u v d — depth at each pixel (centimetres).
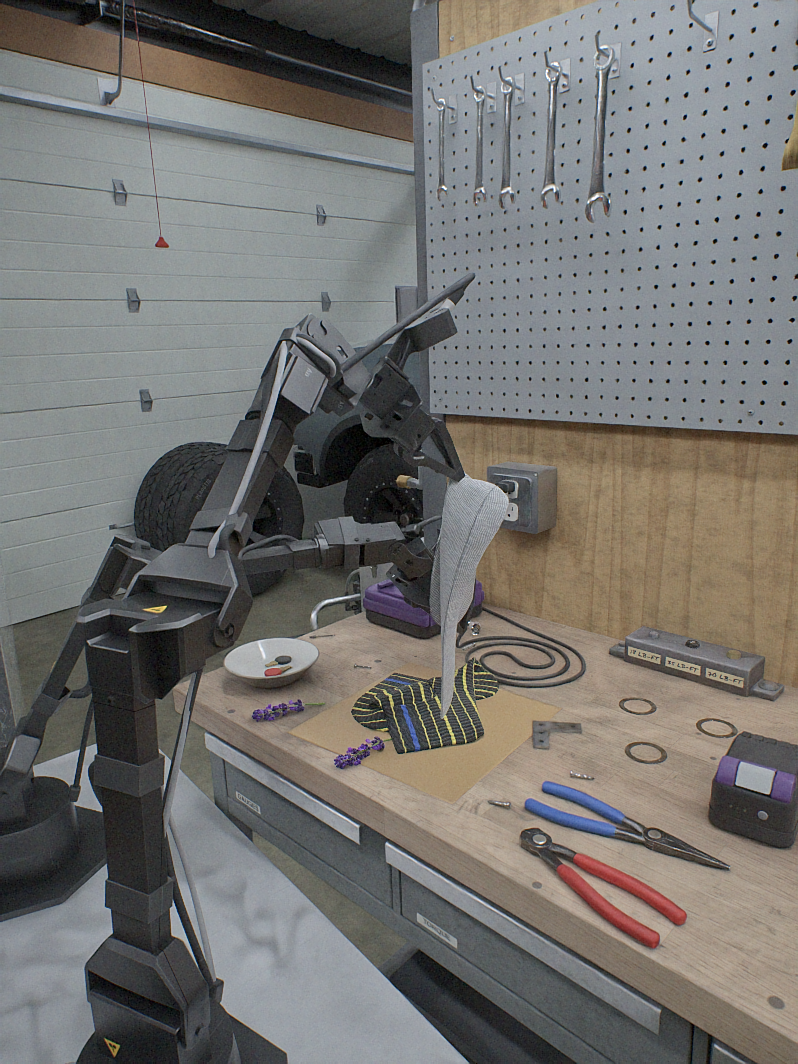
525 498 121.4
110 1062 60.2
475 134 118.1
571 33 104.4
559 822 76.9
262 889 89.5
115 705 53.3
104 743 54.5
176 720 284.8
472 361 127.7
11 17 350.4
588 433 118.0
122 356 407.1
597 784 83.6
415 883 85.2
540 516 121.8
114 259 396.1
